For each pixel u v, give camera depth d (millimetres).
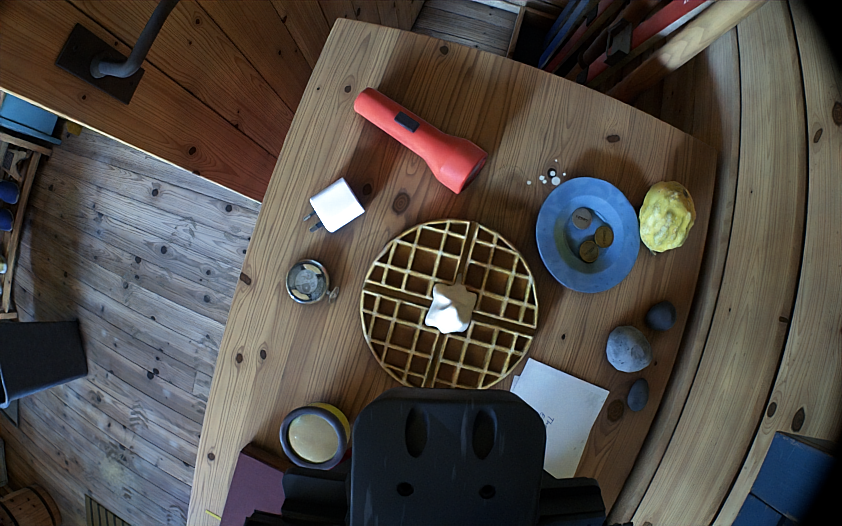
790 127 291
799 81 273
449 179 418
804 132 271
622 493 441
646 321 422
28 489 1328
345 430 415
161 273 1383
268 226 469
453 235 437
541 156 448
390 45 466
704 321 413
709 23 351
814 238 243
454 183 418
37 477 1425
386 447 101
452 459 98
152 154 469
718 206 435
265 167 801
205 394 1354
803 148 273
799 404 213
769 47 323
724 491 268
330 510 170
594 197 429
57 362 1224
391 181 460
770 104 330
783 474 139
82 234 1424
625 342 410
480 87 456
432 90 460
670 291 430
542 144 448
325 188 441
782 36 290
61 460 1408
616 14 1081
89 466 1392
